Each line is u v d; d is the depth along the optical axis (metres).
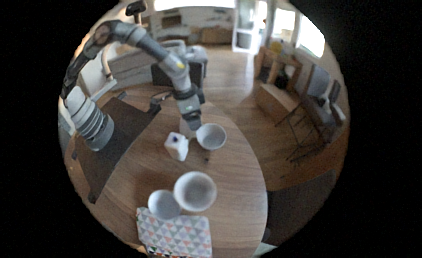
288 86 1.705
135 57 1.536
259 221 0.190
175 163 0.318
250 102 1.648
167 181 0.280
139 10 0.200
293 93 1.931
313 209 0.141
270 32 2.127
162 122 0.420
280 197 0.377
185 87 0.259
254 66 2.683
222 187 0.272
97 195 0.171
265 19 1.825
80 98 0.186
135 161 0.312
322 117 0.539
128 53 1.467
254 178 0.282
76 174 0.204
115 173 0.272
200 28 3.892
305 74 1.417
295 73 1.455
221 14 3.311
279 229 0.226
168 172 0.298
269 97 1.373
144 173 0.289
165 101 0.501
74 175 0.193
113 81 0.335
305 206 0.193
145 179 0.277
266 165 1.010
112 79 0.332
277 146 1.147
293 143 1.153
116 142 0.312
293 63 1.301
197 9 3.075
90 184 0.186
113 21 0.088
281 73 1.809
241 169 0.304
